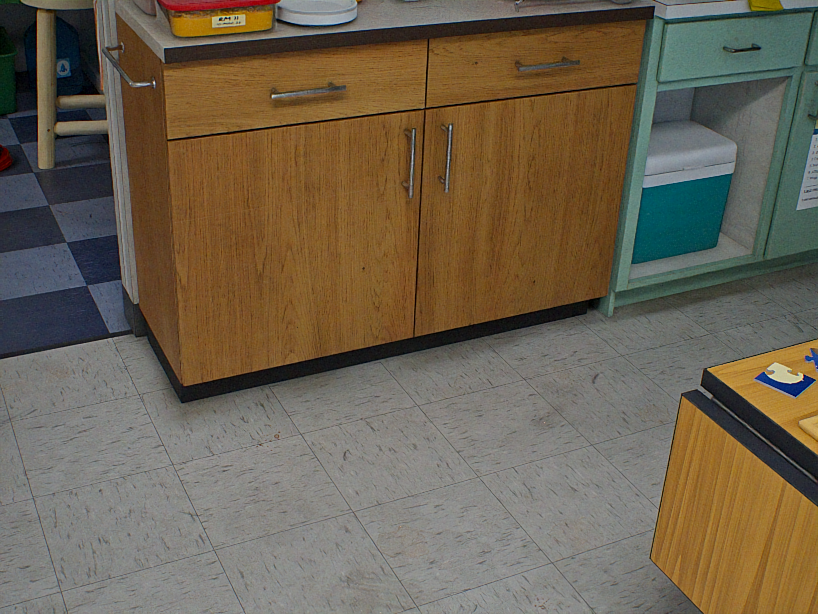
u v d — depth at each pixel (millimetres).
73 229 3484
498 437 2595
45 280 3180
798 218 3247
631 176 2906
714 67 2836
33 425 2557
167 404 2657
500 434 2606
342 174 2493
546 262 2886
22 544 2200
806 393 1446
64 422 2573
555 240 2866
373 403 2698
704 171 3129
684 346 3001
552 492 2422
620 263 3027
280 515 2316
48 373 2752
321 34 2289
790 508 1336
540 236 2837
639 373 2870
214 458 2478
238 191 2395
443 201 2651
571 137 2737
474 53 2503
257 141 2362
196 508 2324
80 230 3480
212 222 2401
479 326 2977
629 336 3037
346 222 2555
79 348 2863
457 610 2094
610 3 2637
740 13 2817
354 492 2394
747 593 1439
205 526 2275
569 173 2786
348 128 2446
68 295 3108
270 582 2139
